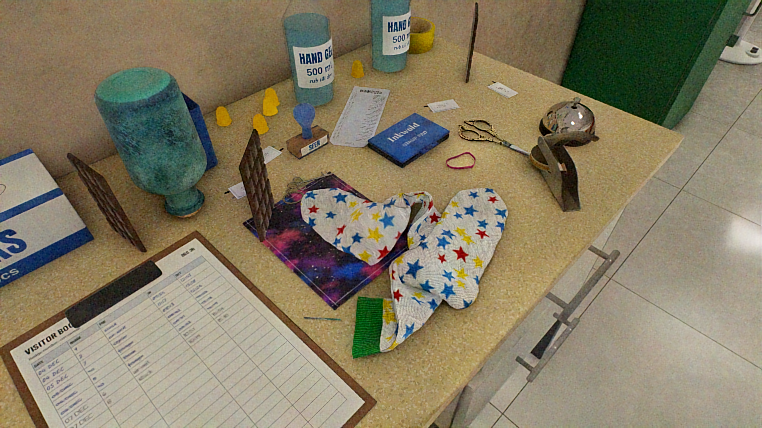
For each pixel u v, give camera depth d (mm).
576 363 1229
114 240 563
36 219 501
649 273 1444
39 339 462
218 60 735
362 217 537
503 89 817
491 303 497
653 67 1580
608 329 1302
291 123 744
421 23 948
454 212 581
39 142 611
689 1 1410
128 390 424
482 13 1206
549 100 792
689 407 1145
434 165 666
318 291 504
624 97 1704
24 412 414
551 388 1180
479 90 817
